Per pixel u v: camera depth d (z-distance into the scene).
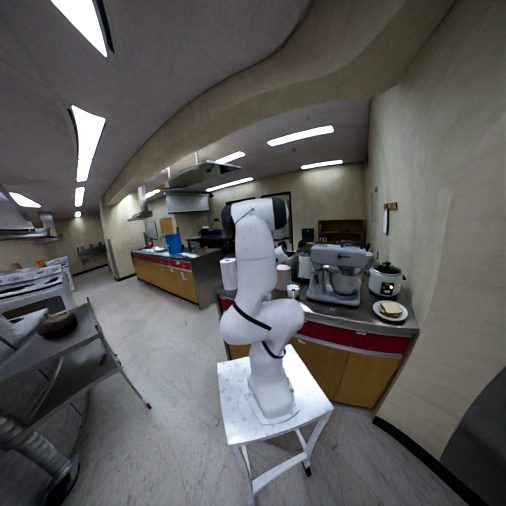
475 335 0.405
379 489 0.561
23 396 0.620
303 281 1.237
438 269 0.431
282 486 0.564
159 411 0.982
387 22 0.484
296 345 1.002
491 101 0.330
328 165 4.025
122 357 1.576
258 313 0.409
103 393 1.023
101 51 0.655
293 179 4.714
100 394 1.009
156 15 0.568
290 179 4.766
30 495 0.604
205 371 1.466
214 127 1.347
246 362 0.675
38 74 0.751
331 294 0.952
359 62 0.550
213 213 6.998
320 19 0.571
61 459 0.632
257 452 0.687
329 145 2.643
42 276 1.903
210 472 0.614
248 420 0.415
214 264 2.860
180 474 0.617
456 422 0.502
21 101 0.871
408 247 0.871
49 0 0.587
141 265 3.901
